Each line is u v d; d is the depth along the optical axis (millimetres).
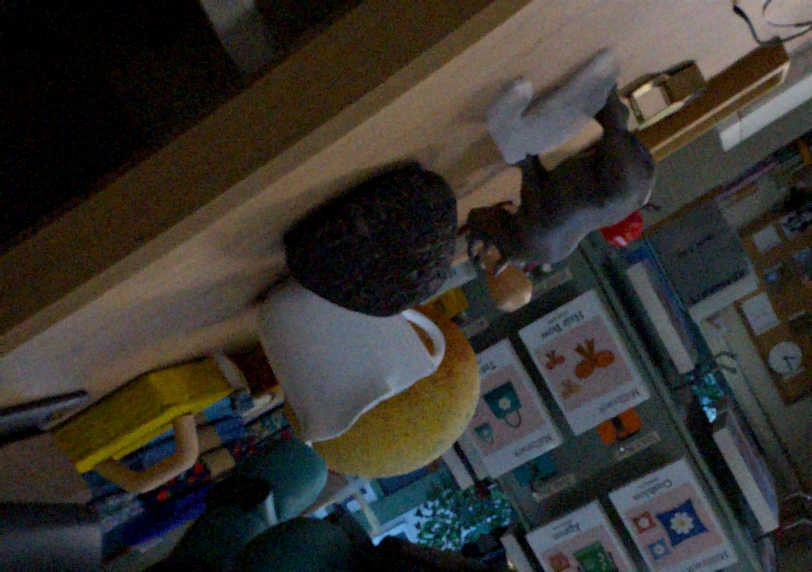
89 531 120
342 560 182
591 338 1216
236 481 248
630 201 469
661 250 1939
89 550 120
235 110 315
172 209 329
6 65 721
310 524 184
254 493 244
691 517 1253
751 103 776
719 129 785
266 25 338
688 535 1261
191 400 557
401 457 699
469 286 1285
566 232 490
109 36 774
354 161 349
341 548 184
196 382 567
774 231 4183
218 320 499
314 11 394
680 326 1333
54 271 344
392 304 408
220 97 319
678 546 1268
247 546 173
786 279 4226
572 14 327
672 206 1885
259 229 369
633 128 637
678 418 1273
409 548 202
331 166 340
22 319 351
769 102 775
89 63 797
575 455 1319
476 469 1367
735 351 4364
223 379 592
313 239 385
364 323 479
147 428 553
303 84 309
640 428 1290
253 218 351
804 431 4398
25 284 347
